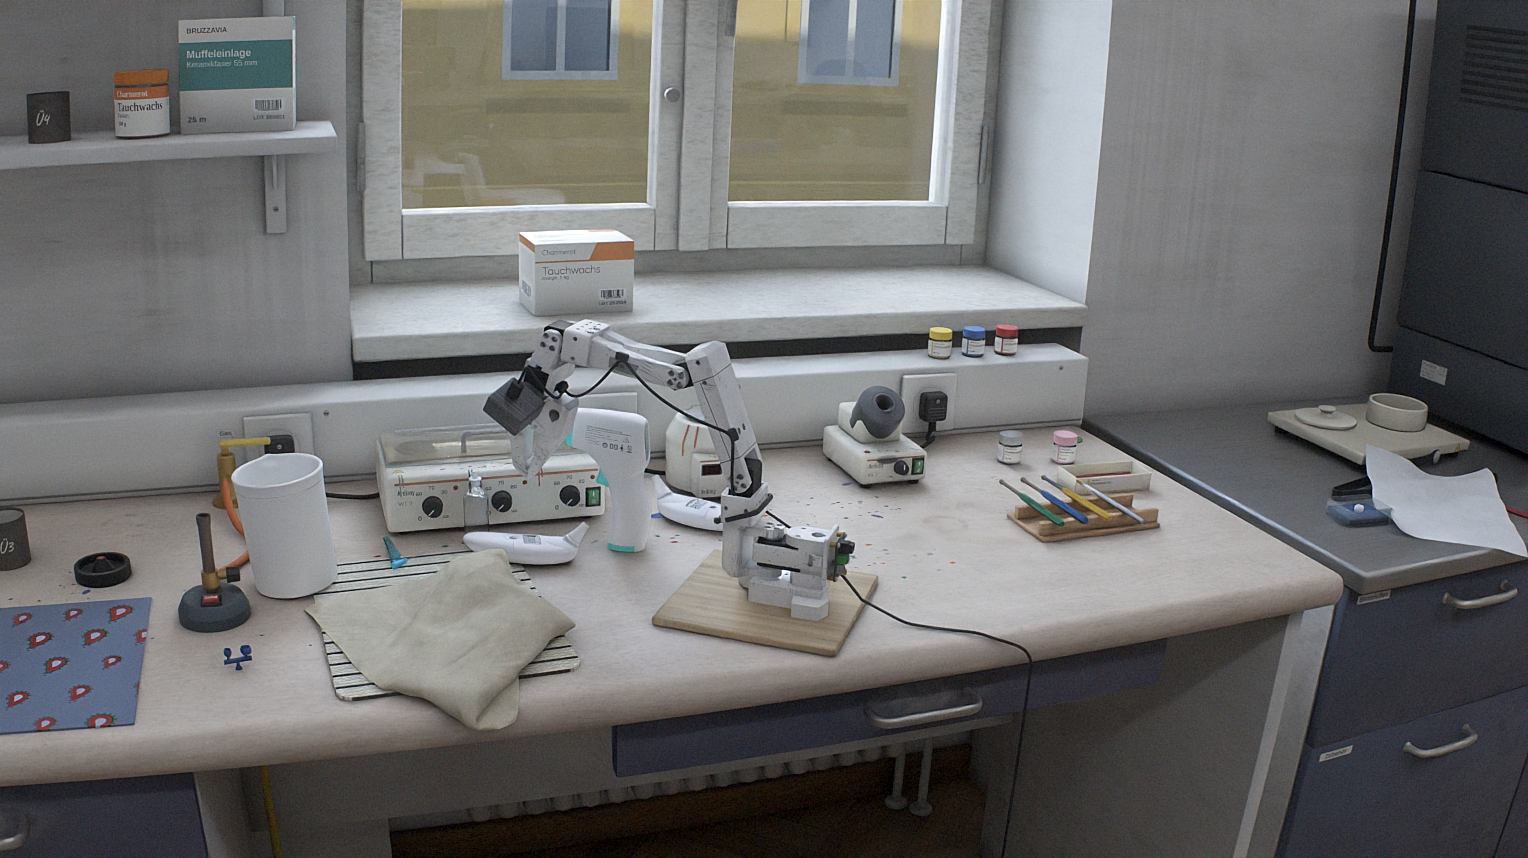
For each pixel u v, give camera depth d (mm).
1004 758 2155
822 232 2169
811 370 1790
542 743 1823
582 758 1853
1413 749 1677
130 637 1157
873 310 1912
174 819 1073
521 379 1237
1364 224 2214
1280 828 1667
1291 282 2188
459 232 1954
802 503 1603
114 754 992
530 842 2190
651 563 1411
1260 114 2059
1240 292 2152
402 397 1587
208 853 1115
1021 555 1478
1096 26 1944
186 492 1518
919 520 1567
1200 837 1664
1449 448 1938
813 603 1280
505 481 1459
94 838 1049
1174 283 2094
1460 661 1681
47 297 1490
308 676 1126
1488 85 1945
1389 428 1985
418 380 1659
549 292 1781
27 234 1458
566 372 1329
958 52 2159
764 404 1765
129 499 1489
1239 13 1987
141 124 1324
